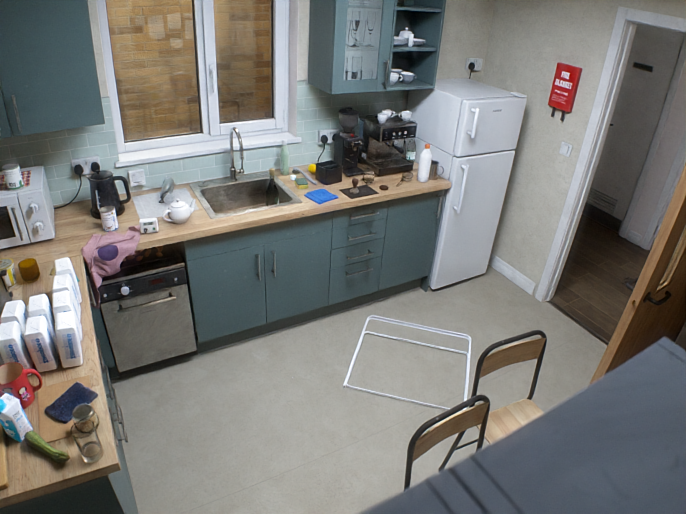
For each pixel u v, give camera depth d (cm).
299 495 213.5
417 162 338.6
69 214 244.3
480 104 287.8
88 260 213.4
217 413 251.4
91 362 155.6
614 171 452.1
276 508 207.1
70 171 248.4
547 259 343.7
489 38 344.4
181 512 201.4
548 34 299.4
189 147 282.4
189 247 243.1
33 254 209.5
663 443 33.9
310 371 282.8
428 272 349.4
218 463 225.0
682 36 362.1
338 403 262.9
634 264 412.5
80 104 206.6
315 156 322.1
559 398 272.2
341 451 235.9
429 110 314.5
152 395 258.2
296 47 279.9
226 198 290.4
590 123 287.0
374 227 300.6
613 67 264.6
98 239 222.5
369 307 339.4
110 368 261.4
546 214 336.1
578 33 280.0
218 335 280.7
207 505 205.5
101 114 213.5
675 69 373.7
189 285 256.4
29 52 185.7
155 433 236.8
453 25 324.2
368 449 237.7
